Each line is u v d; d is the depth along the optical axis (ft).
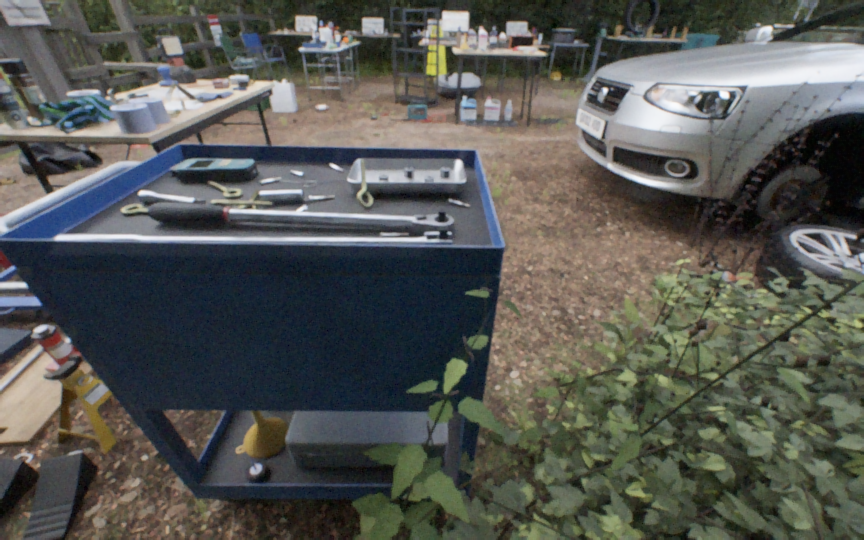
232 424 3.620
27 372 4.679
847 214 9.196
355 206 2.339
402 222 2.037
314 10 28.671
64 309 1.919
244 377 2.243
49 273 1.785
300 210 2.234
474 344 1.441
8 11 9.990
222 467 3.281
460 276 1.813
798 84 6.030
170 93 5.507
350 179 2.454
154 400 2.369
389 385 2.297
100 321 1.969
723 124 6.408
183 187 2.523
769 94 6.127
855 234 6.557
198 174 2.556
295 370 2.209
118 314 1.941
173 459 2.791
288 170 2.830
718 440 1.932
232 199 2.384
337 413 3.303
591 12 29.525
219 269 1.778
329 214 2.048
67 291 1.850
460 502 1.758
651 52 28.979
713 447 2.503
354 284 1.836
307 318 1.966
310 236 2.019
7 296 5.955
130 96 5.692
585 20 27.269
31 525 3.298
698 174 6.997
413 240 1.863
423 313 1.951
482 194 2.495
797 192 7.086
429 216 2.078
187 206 2.031
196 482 3.004
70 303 1.895
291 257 1.740
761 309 3.116
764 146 6.400
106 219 2.127
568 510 2.355
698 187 7.123
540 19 27.230
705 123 6.500
